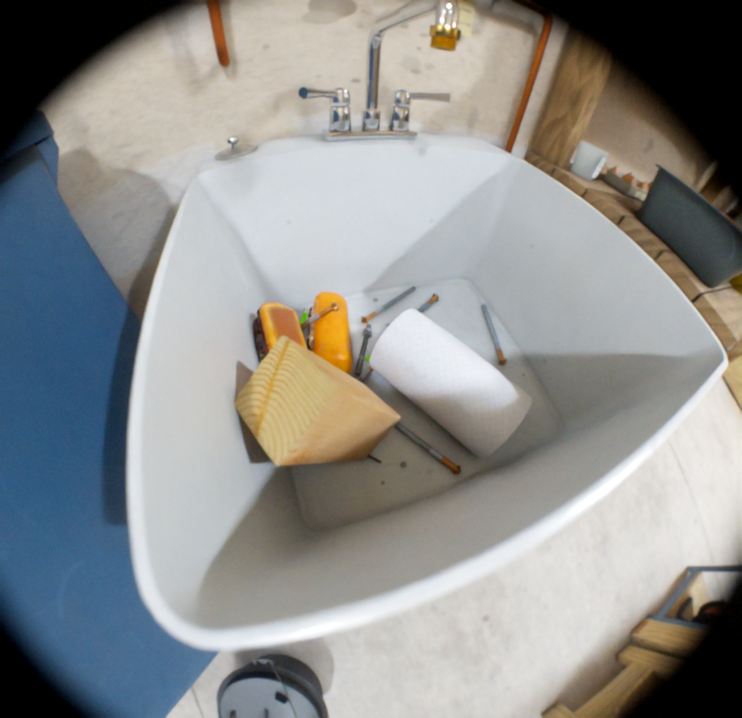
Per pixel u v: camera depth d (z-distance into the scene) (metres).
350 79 0.272
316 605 0.085
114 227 0.347
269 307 0.396
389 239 0.464
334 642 0.656
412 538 0.156
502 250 0.471
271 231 0.384
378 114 0.290
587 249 0.299
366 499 0.380
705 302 0.201
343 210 0.389
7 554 0.079
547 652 0.593
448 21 0.101
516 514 0.117
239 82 0.235
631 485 0.871
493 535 0.102
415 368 0.365
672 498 0.818
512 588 0.726
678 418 0.111
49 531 0.122
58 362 0.176
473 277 0.584
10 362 0.119
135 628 0.159
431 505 0.278
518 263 0.443
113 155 0.246
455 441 0.423
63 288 0.187
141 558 0.079
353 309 0.550
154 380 0.128
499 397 0.325
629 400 0.288
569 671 0.539
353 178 0.345
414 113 0.341
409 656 0.632
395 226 0.442
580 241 0.305
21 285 0.130
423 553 0.116
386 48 0.231
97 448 0.213
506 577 0.747
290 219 0.377
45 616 0.084
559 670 0.548
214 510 0.149
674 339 0.210
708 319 0.202
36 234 0.140
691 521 0.746
